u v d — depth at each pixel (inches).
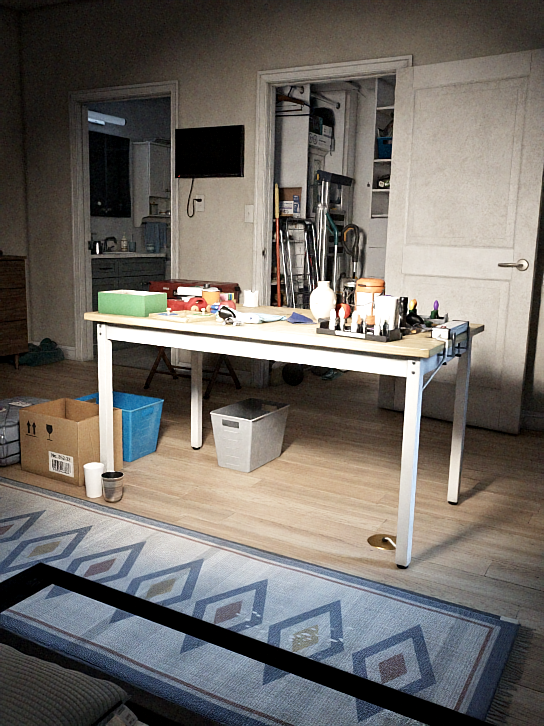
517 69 138.45
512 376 147.12
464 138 147.10
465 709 61.38
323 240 205.89
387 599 79.70
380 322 85.36
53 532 94.99
